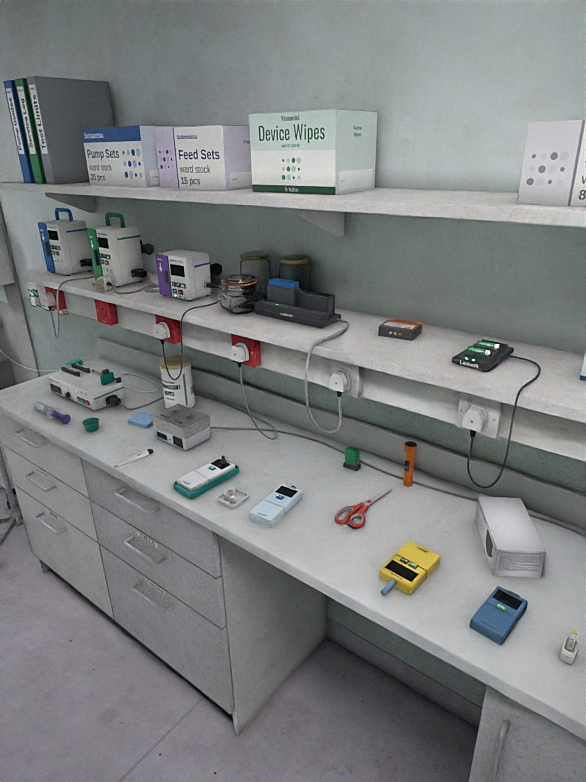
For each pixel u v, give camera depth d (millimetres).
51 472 1974
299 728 1796
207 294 1709
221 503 1438
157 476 1562
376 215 1401
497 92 1135
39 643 2127
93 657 2063
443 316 1378
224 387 1986
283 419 1846
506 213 920
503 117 1144
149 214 1958
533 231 1181
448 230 1297
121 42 1762
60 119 1738
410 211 1025
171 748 1745
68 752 1740
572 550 1247
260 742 1757
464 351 1165
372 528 1332
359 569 1205
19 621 2228
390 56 1247
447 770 1667
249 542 1299
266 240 1658
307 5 1330
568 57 1040
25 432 2002
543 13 1042
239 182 1403
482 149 1190
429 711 1841
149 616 1855
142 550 1720
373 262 1452
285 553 1257
